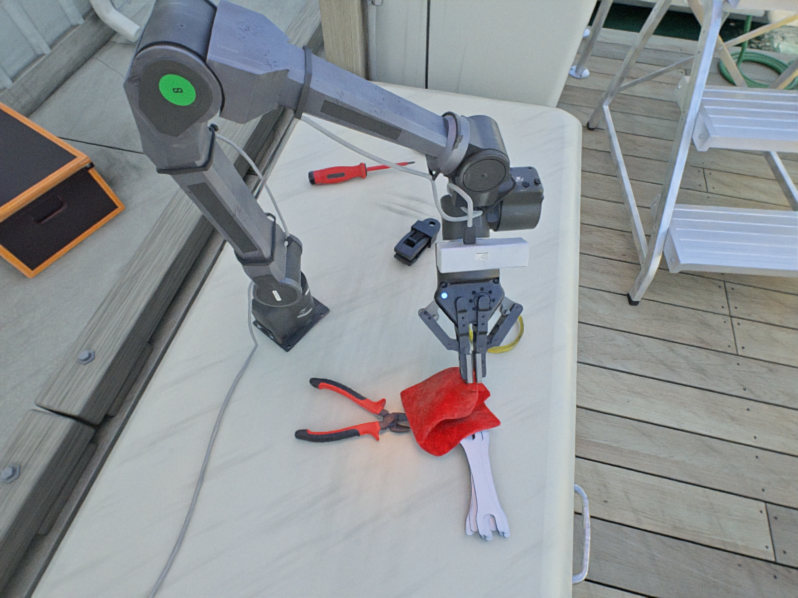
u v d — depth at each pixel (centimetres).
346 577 50.0
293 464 56.4
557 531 52.9
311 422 59.2
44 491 101.4
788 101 121.7
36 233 137.8
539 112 93.7
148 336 126.8
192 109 31.8
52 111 186.9
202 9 31.7
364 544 51.7
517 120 92.3
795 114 119.1
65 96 192.3
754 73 211.6
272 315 58.5
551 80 104.5
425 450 55.8
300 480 55.4
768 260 123.3
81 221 148.2
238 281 71.1
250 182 167.7
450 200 48.3
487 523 50.9
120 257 148.5
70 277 144.0
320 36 204.8
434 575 50.2
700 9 140.0
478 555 51.2
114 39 215.8
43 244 141.3
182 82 30.0
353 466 56.3
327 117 35.8
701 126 116.6
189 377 62.5
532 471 56.1
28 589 100.4
